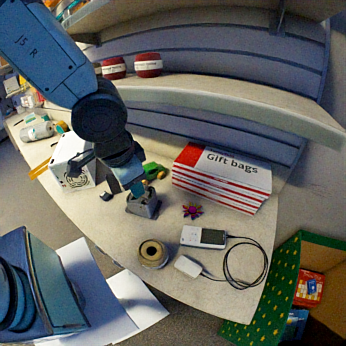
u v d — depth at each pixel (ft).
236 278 0.868
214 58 1.165
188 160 1.506
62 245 3.598
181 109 1.678
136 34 1.427
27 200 4.974
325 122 0.426
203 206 1.509
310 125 0.482
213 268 0.981
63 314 0.492
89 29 1.346
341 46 0.394
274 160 1.364
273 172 1.400
